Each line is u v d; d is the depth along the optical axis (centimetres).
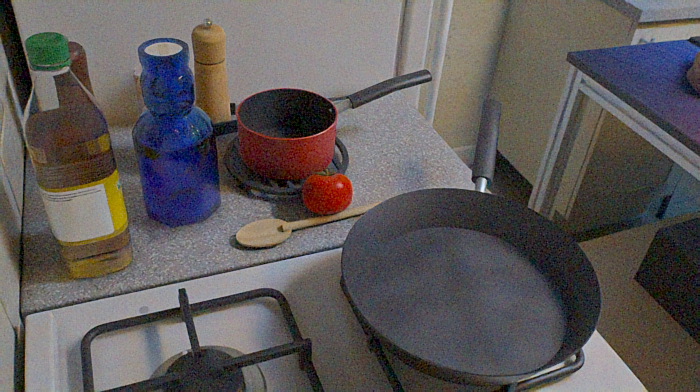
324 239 78.0
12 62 89.5
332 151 87.0
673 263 160.1
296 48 100.3
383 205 70.5
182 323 65.5
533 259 71.3
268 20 95.5
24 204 78.5
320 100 89.7
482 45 222.7
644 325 160.8
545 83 205.2
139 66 79.2
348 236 65.4
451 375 54.3
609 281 173.2
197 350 57.9
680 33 173.3
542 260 70.5
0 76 78.1
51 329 59.9
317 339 65.4
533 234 71.5
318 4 97.1
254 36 96.2
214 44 85.5
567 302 65.7
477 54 224.3
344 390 60.7
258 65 99.5
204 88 89.7
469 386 62.2
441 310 63.9
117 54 89.5
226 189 84.4
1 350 54.3
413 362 55.7
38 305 65.7
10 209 70.1
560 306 65.6
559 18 192.9
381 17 102.9
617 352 152.8
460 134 245.5
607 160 197.4
